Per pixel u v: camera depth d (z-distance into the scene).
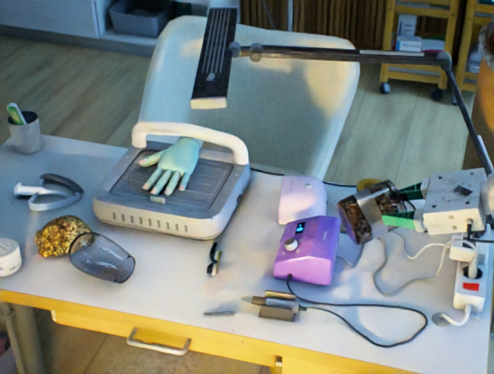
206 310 1.476
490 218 1.703
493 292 2.373
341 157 3.277
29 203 1.698
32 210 1.712
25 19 3.951
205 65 1.407
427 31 3.953
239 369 2.324
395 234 1.680
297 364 1.476
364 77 3.877
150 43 3.873
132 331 1.518
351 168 3.212
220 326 1.444
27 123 1.911
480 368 1.382
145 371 2.310
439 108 3.642
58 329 2.439
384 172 3.195
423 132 3.462
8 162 1.860
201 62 1.418
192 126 1.756
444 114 3.598
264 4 4.017
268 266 1.582
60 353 2.361
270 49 1.479
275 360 1.491
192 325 1.444
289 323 1.454
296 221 1.620
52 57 3.939
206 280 1.544
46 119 3.453
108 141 3.324
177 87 2.308
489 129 2.164
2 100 3.574
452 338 1.438
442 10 3.457
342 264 1.594
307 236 1.559
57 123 3.429
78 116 3.483
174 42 2.276
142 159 1.786
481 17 3.404
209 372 2.312
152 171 1.748
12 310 1.938
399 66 3.649
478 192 1.208
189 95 2.341
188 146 1.770
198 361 2.345
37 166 1.850
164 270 1.564
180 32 2.279
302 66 2.250
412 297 1.522
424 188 1.281
